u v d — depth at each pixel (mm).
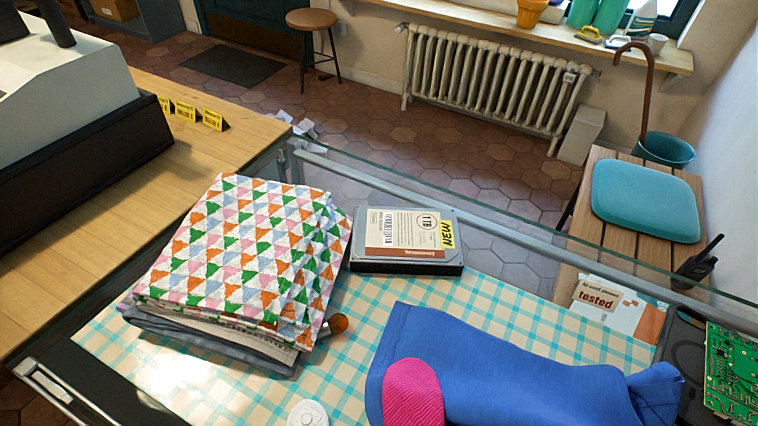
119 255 530
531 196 2045
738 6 1657
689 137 1860
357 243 527
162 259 456
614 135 2215
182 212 590
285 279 451
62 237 548
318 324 447
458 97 2336
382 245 525
